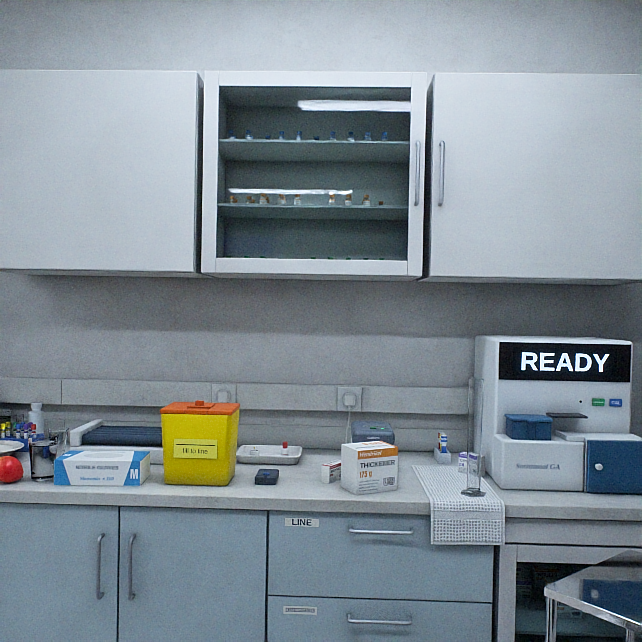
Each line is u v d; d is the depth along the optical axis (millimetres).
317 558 1708
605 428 1884
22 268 1995
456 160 1944
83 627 1732
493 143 1940
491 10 2257
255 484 1809
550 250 1940
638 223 1930
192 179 1972
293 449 2178
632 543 1680
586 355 1880
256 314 2304
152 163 1975
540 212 1939
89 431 2090
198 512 1716
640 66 2244
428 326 2284
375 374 2293
